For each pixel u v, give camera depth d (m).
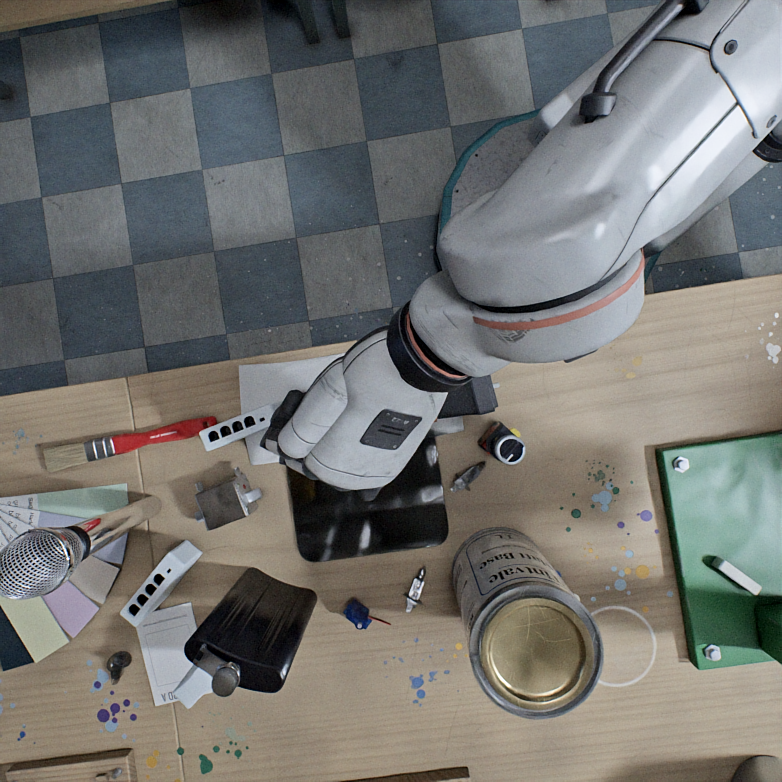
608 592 0.453
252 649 0.352
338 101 1.385
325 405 0.271
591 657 0.323
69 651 0.473
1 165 1.422
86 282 1.406
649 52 0.143
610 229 0.148
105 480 0.474
